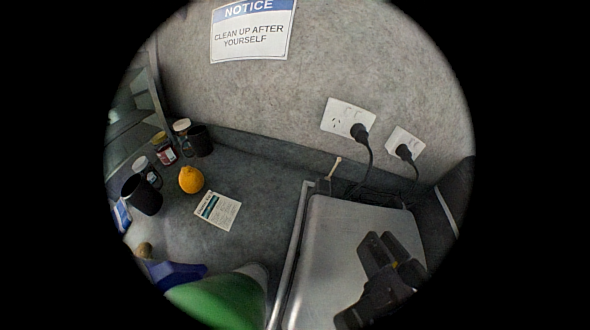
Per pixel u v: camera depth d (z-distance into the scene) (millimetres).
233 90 259
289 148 328
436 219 97
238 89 255
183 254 116
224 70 221
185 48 165
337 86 203
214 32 142
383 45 109
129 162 135
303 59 182
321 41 147
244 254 159
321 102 237
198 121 363
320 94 225
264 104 272
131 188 104
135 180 117
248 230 198
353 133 212
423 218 133
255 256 161
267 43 165
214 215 202
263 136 331
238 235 185
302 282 79
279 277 136
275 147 338
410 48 83
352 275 81
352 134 217
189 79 244
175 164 275
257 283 57
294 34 147
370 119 194
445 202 88
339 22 108
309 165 353
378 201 295
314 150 316
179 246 123
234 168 319
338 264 94
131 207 111
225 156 350
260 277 78
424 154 215
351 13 86
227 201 237
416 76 115
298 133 307
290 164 371
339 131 233
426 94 124
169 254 100
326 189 205
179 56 181
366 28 99
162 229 129
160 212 153
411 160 164
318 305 56
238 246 168
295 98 246
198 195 226
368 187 339
